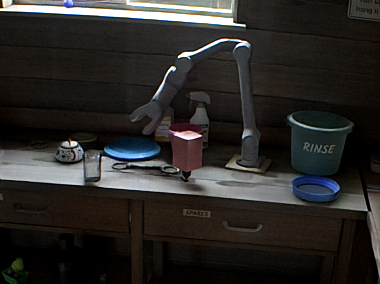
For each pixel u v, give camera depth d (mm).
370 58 2708
